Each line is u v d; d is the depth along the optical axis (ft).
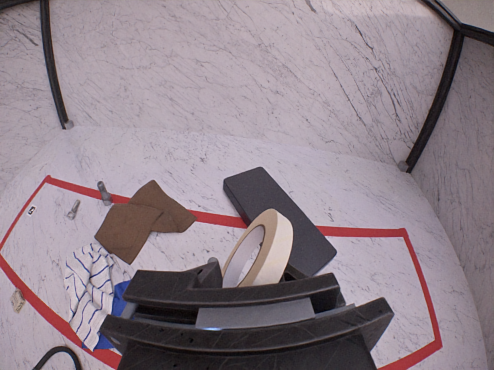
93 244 1.042
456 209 1.358
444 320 0.750
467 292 0.853
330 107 2.049
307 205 1.660
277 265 0.300
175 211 1.438
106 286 0.879
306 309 0.171
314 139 2.331
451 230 1.390
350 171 2.138
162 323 0.180
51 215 1.130
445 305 0.847
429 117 1.815
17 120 1.211
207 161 1.964
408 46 1.400
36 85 1.432
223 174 1.843
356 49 1.591
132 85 1.991
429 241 1.394
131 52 1.729
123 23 1.493
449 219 1.455
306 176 1.963
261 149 2.238
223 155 2.070
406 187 2.059
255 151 2.193
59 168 1.581
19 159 1.350
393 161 2.394
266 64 1.829
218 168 1.900
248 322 0.166
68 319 0.639
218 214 1.488
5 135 1.024
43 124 1.768
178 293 0.198
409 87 1.697
